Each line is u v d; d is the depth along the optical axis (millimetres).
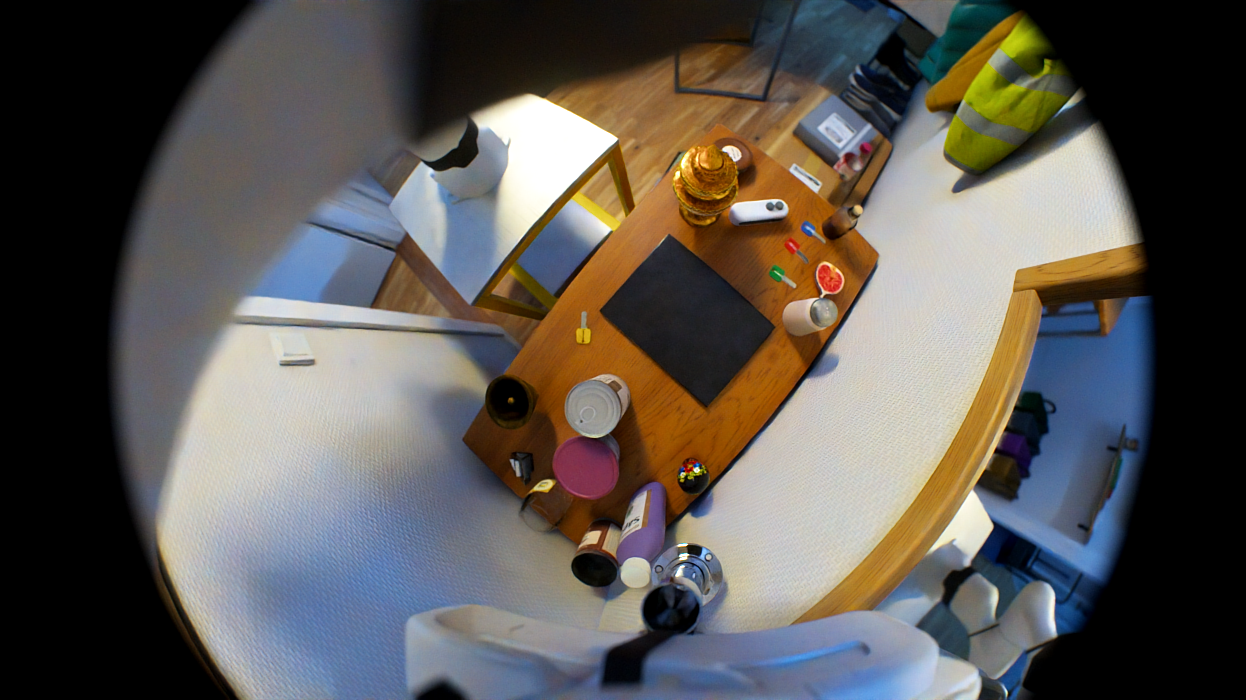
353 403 407
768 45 1149
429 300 1436
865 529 177
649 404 497
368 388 466
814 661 60
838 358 414
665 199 481
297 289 915
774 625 176
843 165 644
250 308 269
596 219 996
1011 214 139
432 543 336
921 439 179
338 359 440
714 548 352
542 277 1025
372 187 1257
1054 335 70
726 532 359
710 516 431
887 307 353
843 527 201
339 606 158
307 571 156
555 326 510
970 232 213
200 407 121
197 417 112
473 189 507
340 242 1035
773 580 223
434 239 546
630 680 53
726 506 414
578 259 1008
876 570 124
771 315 469
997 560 57
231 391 183
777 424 464
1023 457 72
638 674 54
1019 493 65
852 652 57
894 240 433
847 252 446
